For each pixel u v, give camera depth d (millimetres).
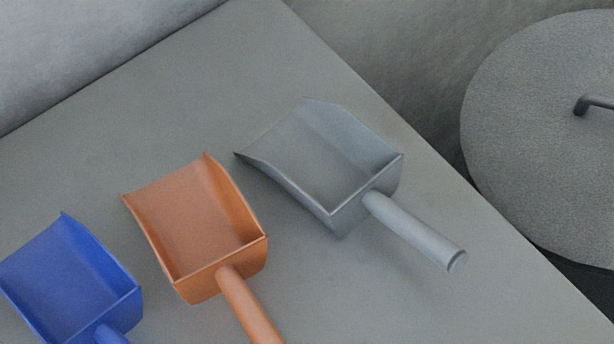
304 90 1144
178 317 1018
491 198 1295
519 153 1318
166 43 1189
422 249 985
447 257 966
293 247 1048
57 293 1037
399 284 1020
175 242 1057
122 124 1137
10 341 1017
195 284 996
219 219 1067
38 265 1055
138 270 1047
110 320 982
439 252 972
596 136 1319
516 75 1379
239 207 1036
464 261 975
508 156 1318
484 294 1008
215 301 1024
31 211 1090
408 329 996
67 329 1017
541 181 1296
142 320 1019
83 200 1092
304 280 1029
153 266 1048
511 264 1022
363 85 1142
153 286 1037
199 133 1125
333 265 1035
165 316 1019
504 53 1400
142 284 1039
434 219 1053
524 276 1015
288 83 1150
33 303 1034
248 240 1042
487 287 1012
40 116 1150
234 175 1095
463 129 1350
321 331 1001
